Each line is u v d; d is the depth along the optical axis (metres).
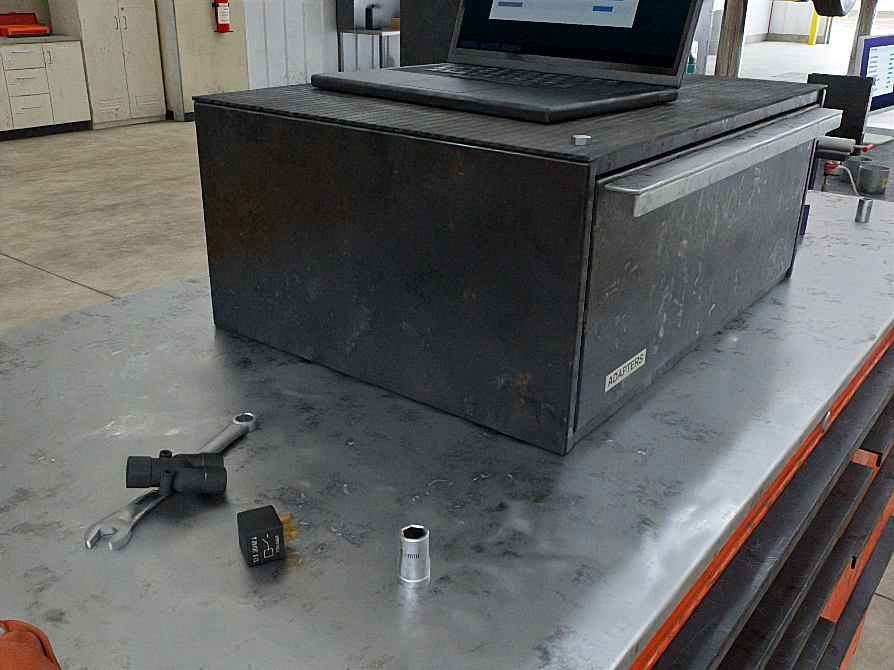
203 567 0.585
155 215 5.806
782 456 0.737
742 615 0.635
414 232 0.751
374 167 0.757
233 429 0.744
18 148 7.835
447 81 0.902
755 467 0.717
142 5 8.876
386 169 0.749
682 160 0.746
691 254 0.845
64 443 0.733
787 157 1.020
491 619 0.543
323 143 0.786
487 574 0.583
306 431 0.759
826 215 1.488
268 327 0.918
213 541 0.611
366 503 0.658
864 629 2.223
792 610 0.823
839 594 1.360
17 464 0.701
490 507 0.656
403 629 0.533
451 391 0.781
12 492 0.664
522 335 0.712
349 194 0.785
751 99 0.937
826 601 1.010
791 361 0.917
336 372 0.872
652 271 0.776
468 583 0.574
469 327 0.745
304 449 0.731
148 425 0.764
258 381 0.850
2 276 4.617
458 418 0.787
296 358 0.902
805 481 0.802
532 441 0.740
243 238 0.899
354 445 0.738
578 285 0.666
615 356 0.757
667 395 0.837
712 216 0.865
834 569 1.048
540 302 0.691
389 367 0.822
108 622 0.534
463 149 0.692
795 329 1.001
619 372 0.773
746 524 0.723
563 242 0.661
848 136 3.314
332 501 0.660
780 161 1.002
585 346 0.702
